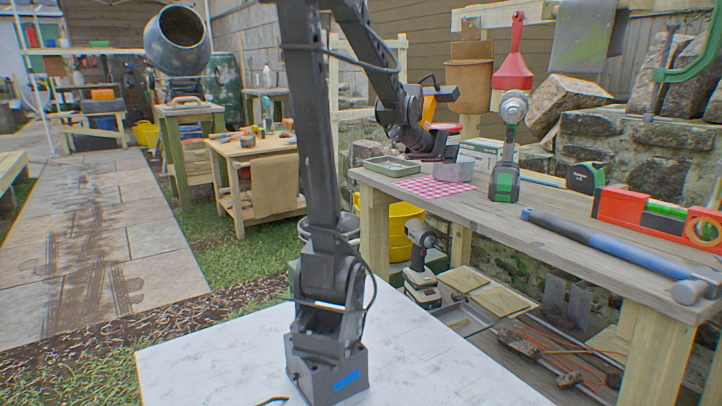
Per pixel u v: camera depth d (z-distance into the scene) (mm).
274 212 2373
